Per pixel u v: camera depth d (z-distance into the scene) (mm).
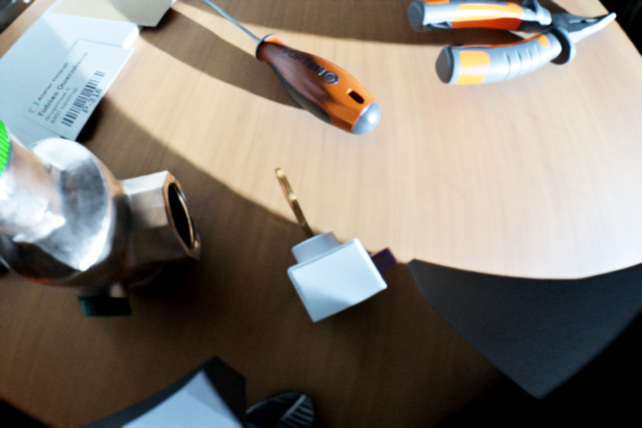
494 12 159
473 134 117
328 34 191
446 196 95
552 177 83
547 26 155
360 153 122
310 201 105
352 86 126
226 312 66
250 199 108
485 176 98
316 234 93
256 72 169
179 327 58
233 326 61
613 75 113
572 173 79
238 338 56
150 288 72
